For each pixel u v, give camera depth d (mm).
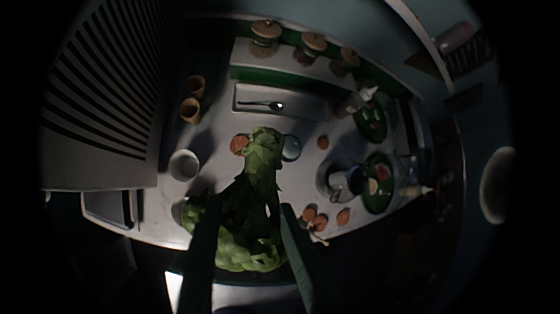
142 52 153
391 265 1500
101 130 97
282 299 305
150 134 246
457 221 1002
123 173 150
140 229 252
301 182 423
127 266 533
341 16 307
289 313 291
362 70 529
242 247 89
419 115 460
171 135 343
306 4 284
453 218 1128
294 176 421
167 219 292
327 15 314
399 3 95
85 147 67
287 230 94
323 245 1282
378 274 1407
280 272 434
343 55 363
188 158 343
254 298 286
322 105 502
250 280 333
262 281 337
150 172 247
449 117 802
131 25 93
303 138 455
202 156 360
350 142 512
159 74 241
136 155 193
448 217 1262
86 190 63
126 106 151
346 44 400
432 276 892
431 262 844
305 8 299
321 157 460
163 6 144
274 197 176
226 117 400
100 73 73
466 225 744
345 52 364
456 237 857
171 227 290
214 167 364
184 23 287
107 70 85
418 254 1221
